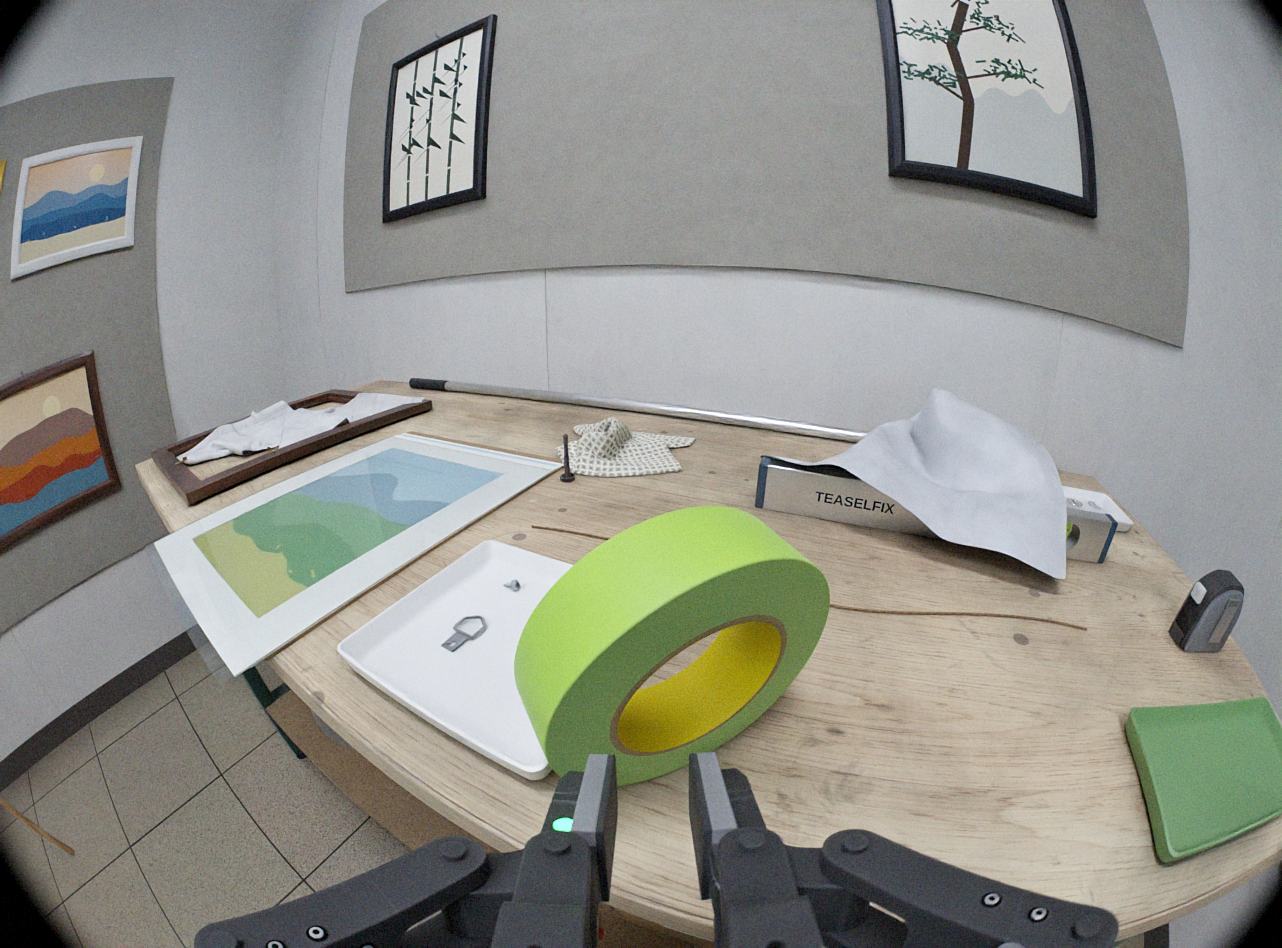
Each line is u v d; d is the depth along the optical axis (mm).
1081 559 340
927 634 282
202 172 855
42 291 419
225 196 975
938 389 455
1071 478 545
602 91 671
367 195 959
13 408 381
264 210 1141
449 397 918
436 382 972
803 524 440
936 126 491
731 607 151
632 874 145
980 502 369
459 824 177
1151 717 147
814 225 631
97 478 718
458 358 1004
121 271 691
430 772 184
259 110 950
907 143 521
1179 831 69
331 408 801
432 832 601
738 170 644
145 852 336
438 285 963
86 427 667
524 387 954
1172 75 223
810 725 222
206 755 722
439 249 918
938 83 460
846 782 184
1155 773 114
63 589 566
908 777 180
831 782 185
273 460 530
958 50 421
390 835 722
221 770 704
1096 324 492
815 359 711
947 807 157
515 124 752
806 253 651
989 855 124
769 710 234
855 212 600
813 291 677
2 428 342
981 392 614
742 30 546
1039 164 440
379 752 189
